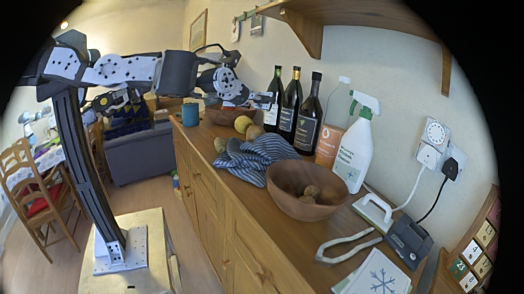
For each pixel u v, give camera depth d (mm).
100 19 895
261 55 718
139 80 221
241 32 763
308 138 535
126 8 981
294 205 283
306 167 397
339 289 216
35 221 685
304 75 566
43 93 161
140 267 566
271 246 288
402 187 383
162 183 1850
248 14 626
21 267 680
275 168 375
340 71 430
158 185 1817
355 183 397
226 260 621
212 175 466
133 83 218
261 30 633
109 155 1474
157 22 1413
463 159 180
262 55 713
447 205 254
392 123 354
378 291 204
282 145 503
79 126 316
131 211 1472
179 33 1691
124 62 186
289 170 401
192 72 271
